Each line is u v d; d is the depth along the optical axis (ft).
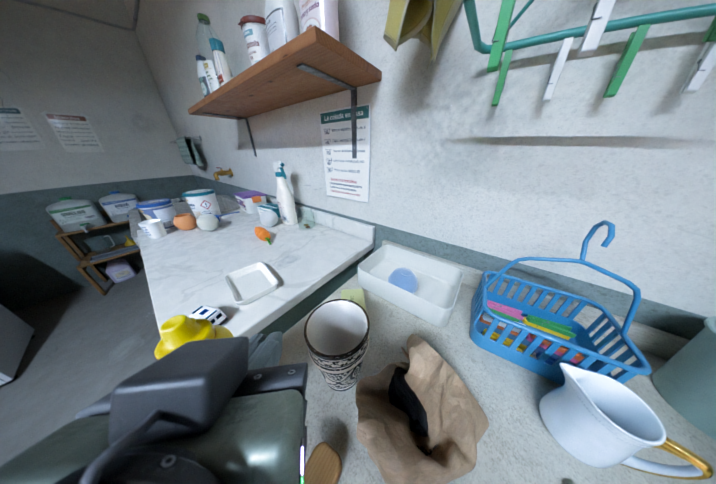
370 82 1.350
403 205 1.645
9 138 3.598
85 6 3.822
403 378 0.662
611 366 0.670
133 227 2.693
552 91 0.796
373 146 1.596
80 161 4.478
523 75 0.896
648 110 0.707
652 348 0.931
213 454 0.173
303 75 1.228
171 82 4.211
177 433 0.183
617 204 0.867
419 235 1.663
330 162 1.968
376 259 1.687
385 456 0.529
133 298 4.769
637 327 0.942
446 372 0.654
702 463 0.402
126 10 4.297
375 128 1.517
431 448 0.587
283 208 2.341
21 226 4.024
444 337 1.064
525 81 0.900
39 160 3.987
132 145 5.131
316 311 0.772
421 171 1.424
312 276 1.440
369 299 1.343
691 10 0.519
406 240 1.776
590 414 0.537
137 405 0.178
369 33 1.252
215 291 1.270
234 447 0.179
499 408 0.755
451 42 1.013
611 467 0.585
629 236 0.881
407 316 1.203
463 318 1.188
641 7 0.619
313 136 1.998
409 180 1.515
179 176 6.193
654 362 0.904
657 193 0.775
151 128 5.335
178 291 1.263
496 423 0.710
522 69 0.889
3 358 2.845
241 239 2.044
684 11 0.528
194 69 3.173
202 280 1.378
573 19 0.731
